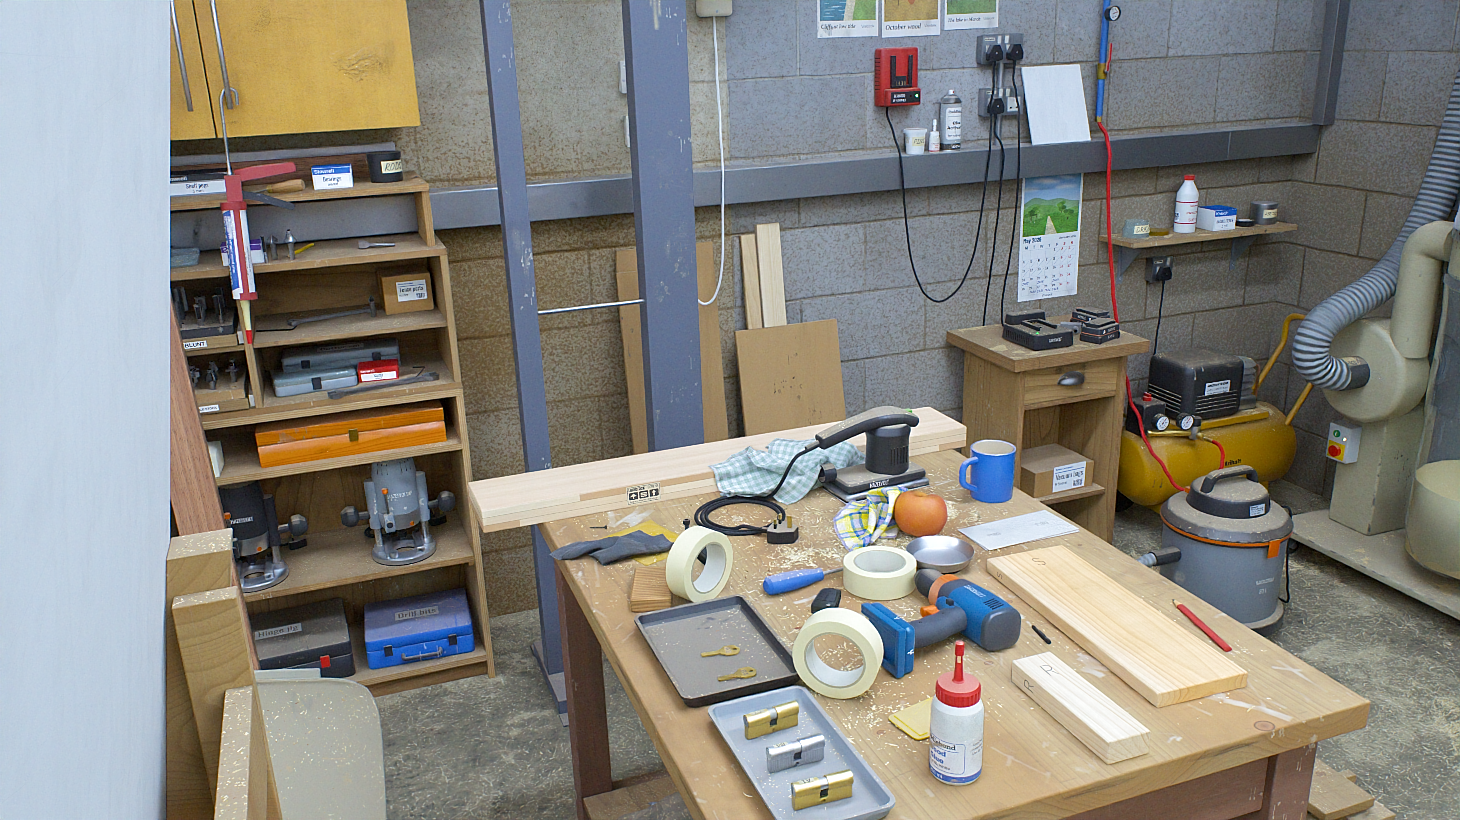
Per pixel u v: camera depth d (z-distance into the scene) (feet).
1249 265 13.838
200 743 2.878
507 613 11.777
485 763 9.378
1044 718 4.740
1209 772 4.553
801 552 6.309
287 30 8.558
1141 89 12.561
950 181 11.705
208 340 8.872
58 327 1.320
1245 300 13.980
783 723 4.693
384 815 5.450
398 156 9.388
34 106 1.161
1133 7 12.220
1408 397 11.100
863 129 11.554
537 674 10.654
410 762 9.426
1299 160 13.511
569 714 7.720
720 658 5.259
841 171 11.251
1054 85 12.058
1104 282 13.162
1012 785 4.334
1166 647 5.100
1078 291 13.073
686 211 9.482
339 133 9.867
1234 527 10.227
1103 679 5.003
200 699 2.841
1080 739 4.576
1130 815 4.710
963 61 11.716
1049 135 12.013
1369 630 10.898
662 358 9.798
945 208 12.151
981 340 12.060
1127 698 4.858
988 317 12.751
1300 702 4.787
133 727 2.184
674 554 5.659
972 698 4.237
